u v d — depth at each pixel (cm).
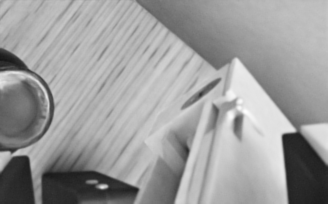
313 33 31.8
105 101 32.6
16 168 6.4
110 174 32.3
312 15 30.5
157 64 33.5
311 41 32.6
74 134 32.0
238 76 9.4
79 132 32.1
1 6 31.6
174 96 33.6
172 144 9.1
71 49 32.4
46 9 32.2
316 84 36.4
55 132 31.8
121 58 33.0
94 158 32.2
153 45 33.5
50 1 32.3
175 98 33.6
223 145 6.7
